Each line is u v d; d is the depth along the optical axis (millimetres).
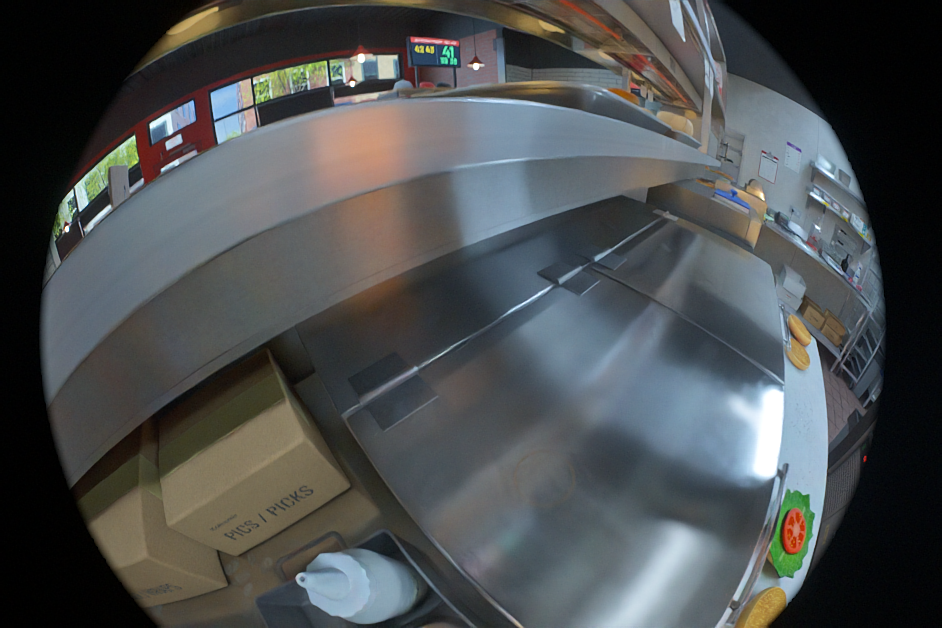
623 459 187
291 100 3369
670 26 208
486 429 220
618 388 239
